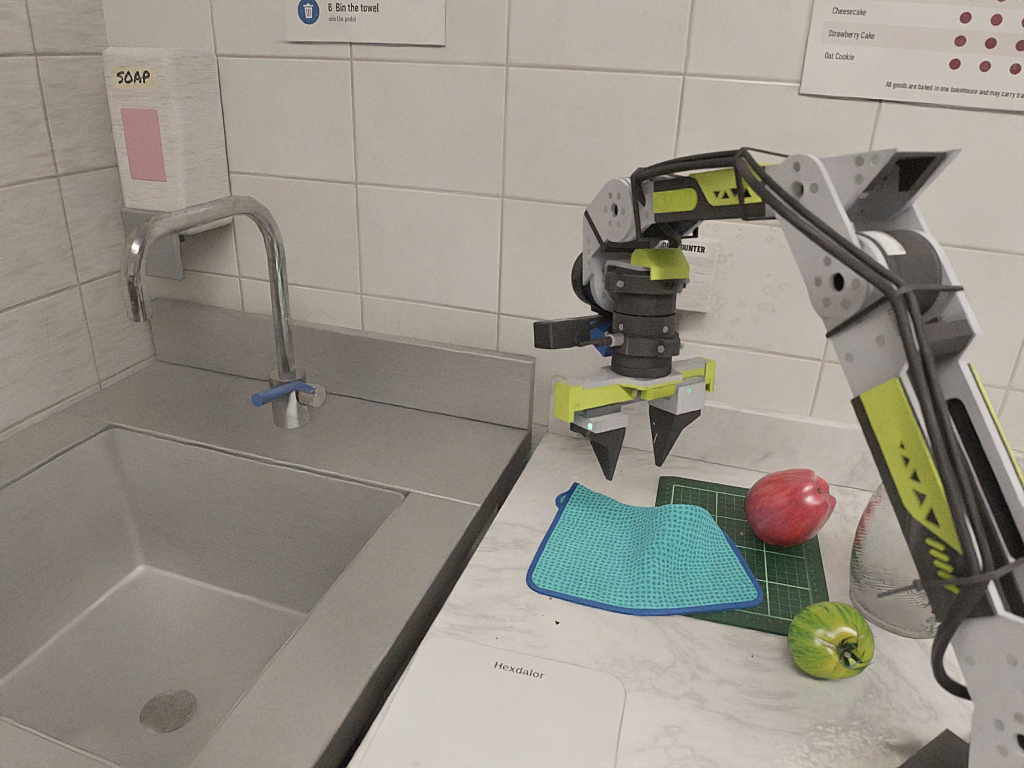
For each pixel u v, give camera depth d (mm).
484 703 537
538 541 750
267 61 902
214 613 956
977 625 369
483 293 936
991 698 361
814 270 434
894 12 679
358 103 888
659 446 719
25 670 847
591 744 507
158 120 869
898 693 578
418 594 670
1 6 810
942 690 581
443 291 953
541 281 905
